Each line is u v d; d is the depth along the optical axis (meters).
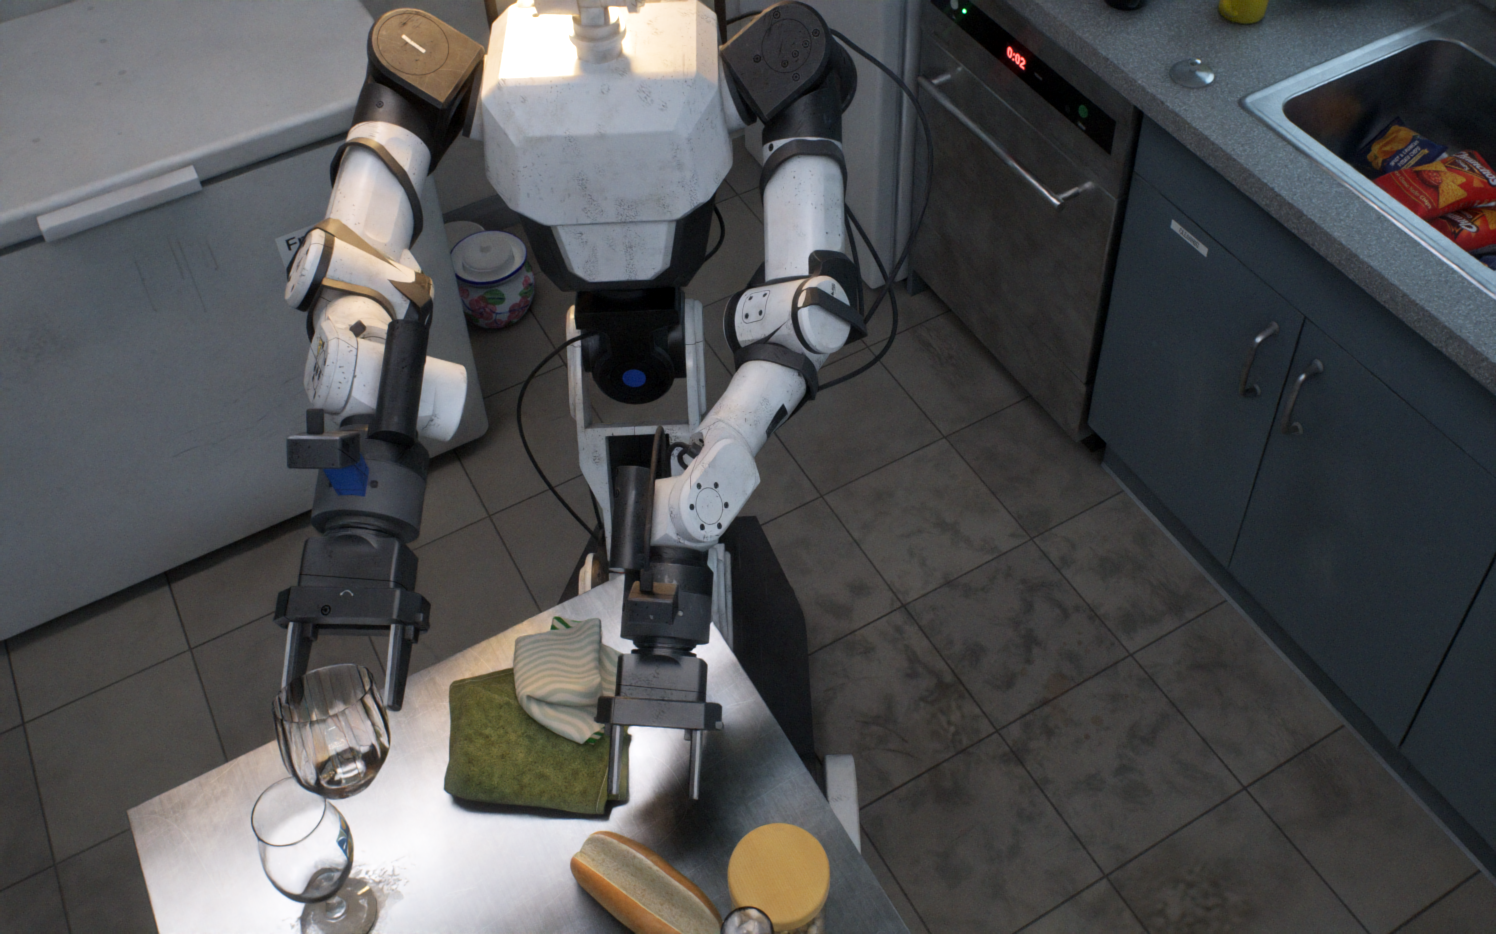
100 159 2.280
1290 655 2.604
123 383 2.473
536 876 1.403
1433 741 2.242
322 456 1.079
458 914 1.379
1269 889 2.334
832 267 1.556
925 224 3.084
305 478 2.805
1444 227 2.190
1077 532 2.832
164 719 2.595
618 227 1.642
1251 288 2.246
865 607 2.724
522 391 1.936
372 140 1.514
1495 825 2.184
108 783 2.511
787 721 2.363
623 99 1.538
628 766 1.481
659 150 1.557
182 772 2.522
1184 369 2.474
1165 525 2.816
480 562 2.816
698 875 1.399
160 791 2.498
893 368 3.147
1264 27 2.344
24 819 2.469
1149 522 2.844
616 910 1.342
